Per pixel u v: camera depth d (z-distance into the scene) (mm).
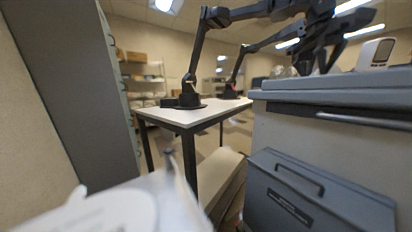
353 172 258
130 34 2453
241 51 738
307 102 288
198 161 1577
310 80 273
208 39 3475
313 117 290
